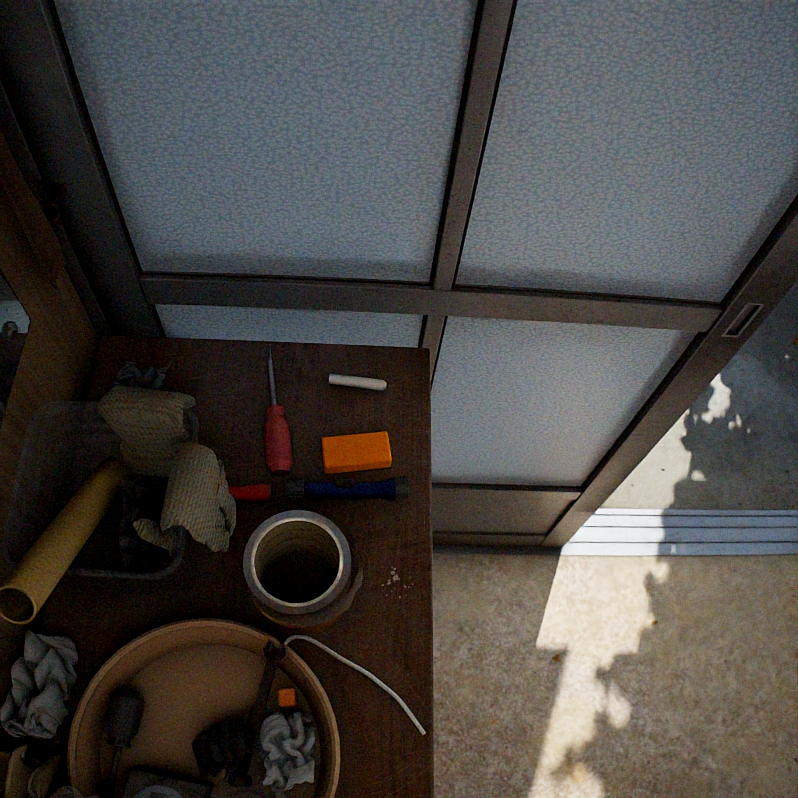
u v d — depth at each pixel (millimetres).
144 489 697
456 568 1671
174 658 666
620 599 1660
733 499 1801
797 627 1649
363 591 720
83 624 681
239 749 586
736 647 1619
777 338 2059
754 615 1659
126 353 828
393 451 794
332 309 869
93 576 704
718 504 1792
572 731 1512
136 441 690
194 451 637
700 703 1553
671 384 1012
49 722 604
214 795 611
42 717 598
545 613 1634
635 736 1512
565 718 1524
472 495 1407
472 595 1643
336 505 761
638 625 1633
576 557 1702
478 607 1630
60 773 606
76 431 817
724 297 847
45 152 632
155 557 688
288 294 842
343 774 636
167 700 647
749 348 2033
